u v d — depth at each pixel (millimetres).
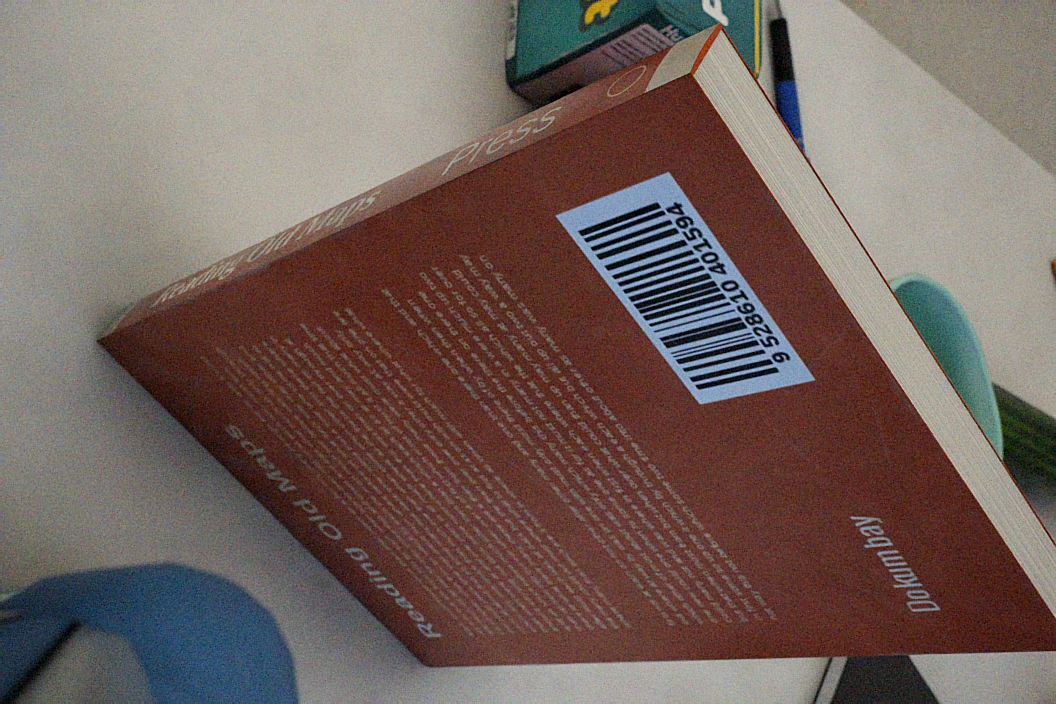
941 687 620
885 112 699
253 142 390
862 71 689
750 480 258
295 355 301
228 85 387
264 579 362
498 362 267
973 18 1031
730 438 251
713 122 198
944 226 724
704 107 197
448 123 452
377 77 432
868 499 246
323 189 406
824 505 253
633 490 279
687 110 199
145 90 366
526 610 341
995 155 796
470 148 241
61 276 337
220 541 355
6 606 91
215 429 345
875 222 666
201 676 82
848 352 221
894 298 227
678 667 483
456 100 458
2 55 337
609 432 268
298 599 369
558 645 347
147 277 355
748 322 226
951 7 1050
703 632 308
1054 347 803
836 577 269
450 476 309
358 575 371
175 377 334
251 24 398
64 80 348
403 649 393
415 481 318
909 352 227
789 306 219
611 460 274
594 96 214
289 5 411
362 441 315
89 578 88
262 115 394
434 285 258
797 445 244
